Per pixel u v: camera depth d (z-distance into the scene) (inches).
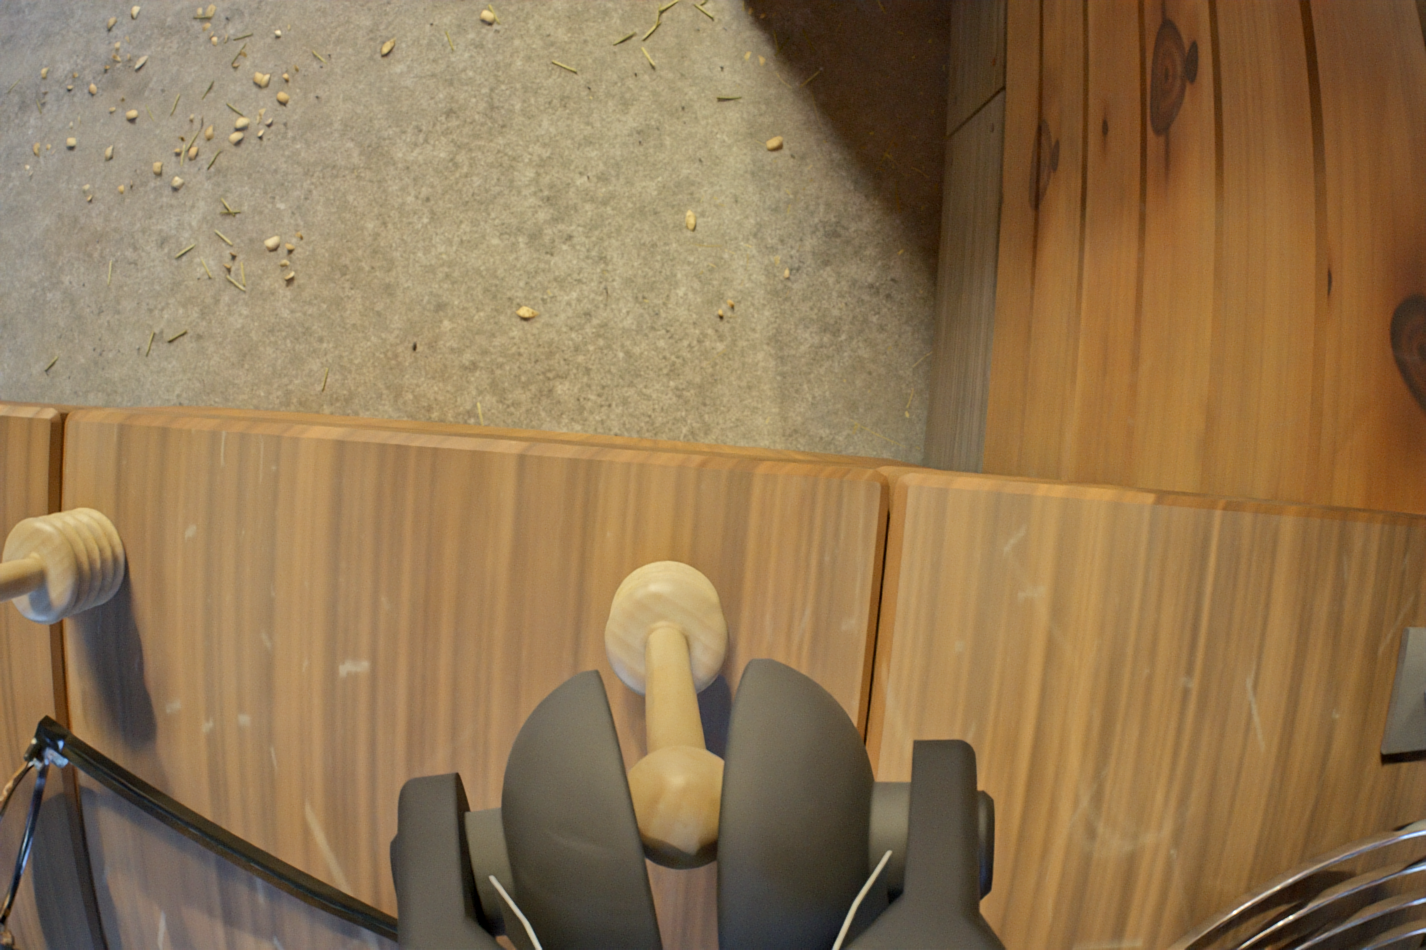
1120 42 21.36
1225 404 16.74
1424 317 11.20
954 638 8.54
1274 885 8.69
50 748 7.72
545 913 4.05
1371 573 8.74
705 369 37.69
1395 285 11.86
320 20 35.97
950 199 36.24
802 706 4.37
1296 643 8.73
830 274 37.72
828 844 4.06
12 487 7.99
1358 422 12.78
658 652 6.57
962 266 34.26
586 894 3.92
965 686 8.57
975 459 31.46
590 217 37.11
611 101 36.87
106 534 7.94
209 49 35.73
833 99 37.30
